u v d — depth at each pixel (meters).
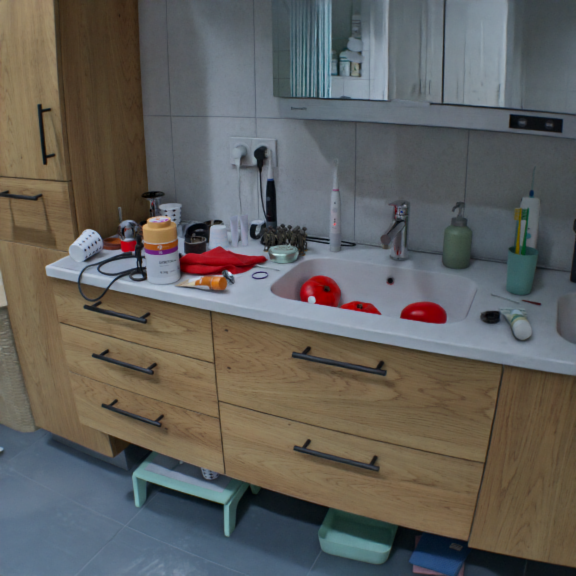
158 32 1.685
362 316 1.195
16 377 2.043
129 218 1.819
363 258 1.521
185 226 1.721
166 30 1.672
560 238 1.401
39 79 1.476
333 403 1.249
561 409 1.035
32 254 1.706
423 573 1.516
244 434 1.390
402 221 1.459
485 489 1.161
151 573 1.517
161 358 1.423
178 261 1.379
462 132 1.423
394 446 1.220
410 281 1.450
